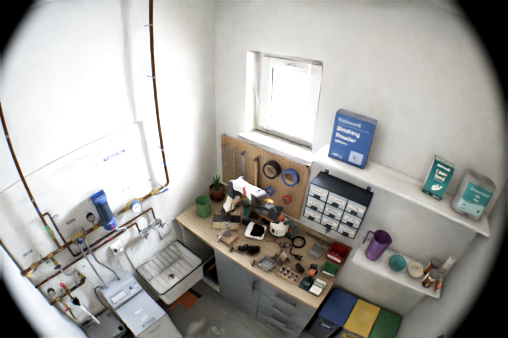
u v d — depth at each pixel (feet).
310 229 5.513
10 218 2.457
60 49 2.532
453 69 2.345
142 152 4.595
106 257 4.532
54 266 3.390
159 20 3.752
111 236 4.528
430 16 2.210
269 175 5.312
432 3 2.012
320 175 4.623
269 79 4.994
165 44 4.108
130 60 3.678
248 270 4.794
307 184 5.113
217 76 5.424
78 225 3.772
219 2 4.438
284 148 5.051
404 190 3.189
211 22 4.721
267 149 5.420
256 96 5.456
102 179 4.006
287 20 3.796
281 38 4.047
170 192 5.695
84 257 4.023
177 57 4.463
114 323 4.546
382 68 3.169
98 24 2.870
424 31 2.409
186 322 6.045
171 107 4.856
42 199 3.008
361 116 3.509
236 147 5.853
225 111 5.739
